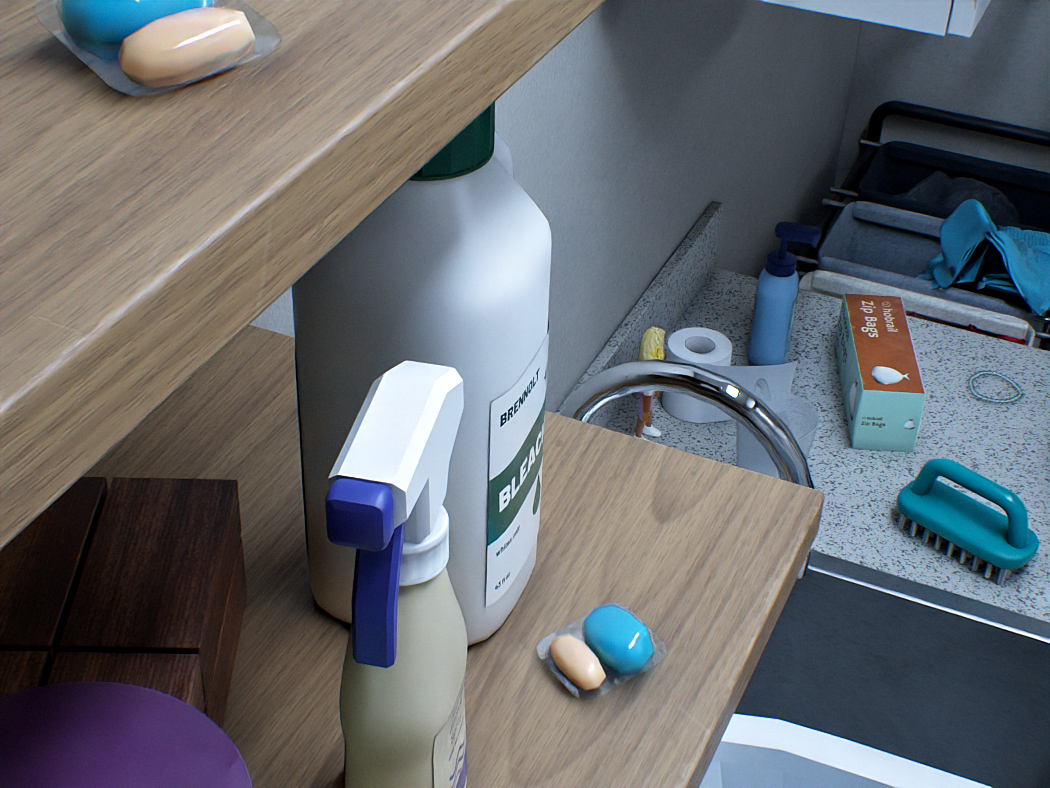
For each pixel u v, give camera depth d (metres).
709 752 0.712
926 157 2.519
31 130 0.361
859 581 1.518
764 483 0.846
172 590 0.664
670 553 0.799
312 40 0.406
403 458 0.516
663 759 0.690
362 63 0.395
